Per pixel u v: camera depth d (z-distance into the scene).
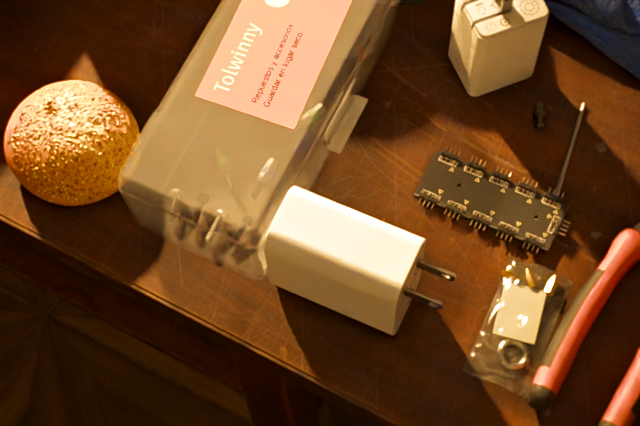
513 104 0.683
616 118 0.677
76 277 1.188
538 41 0.654
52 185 0.644
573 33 0.701
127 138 0.652
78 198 0.649
